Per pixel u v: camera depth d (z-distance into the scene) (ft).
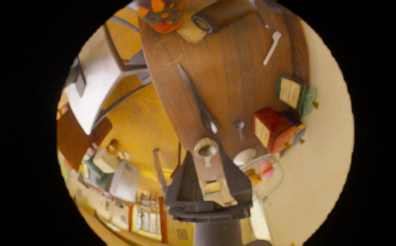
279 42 0.392
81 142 1.096
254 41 0.439
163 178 3.793
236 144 1.155
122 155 4.597
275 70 0.610
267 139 0.746
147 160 5.377
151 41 0.361
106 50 0.192
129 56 1.845
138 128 3.863
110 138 3.762
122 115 3.240
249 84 0.701
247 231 3.349
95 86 0.326
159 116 3.746
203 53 0.509
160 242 4.754
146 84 2.465
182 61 0.525
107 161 3.454
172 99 0.694
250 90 0.739
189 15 0.268
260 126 0.815
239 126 0.958
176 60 0.511
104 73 0.313
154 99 3.249
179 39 0.407
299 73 0.514
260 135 0.874
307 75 0.412
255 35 0.395
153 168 6.019
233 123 0.941
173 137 4.566
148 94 3.061
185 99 0.715
